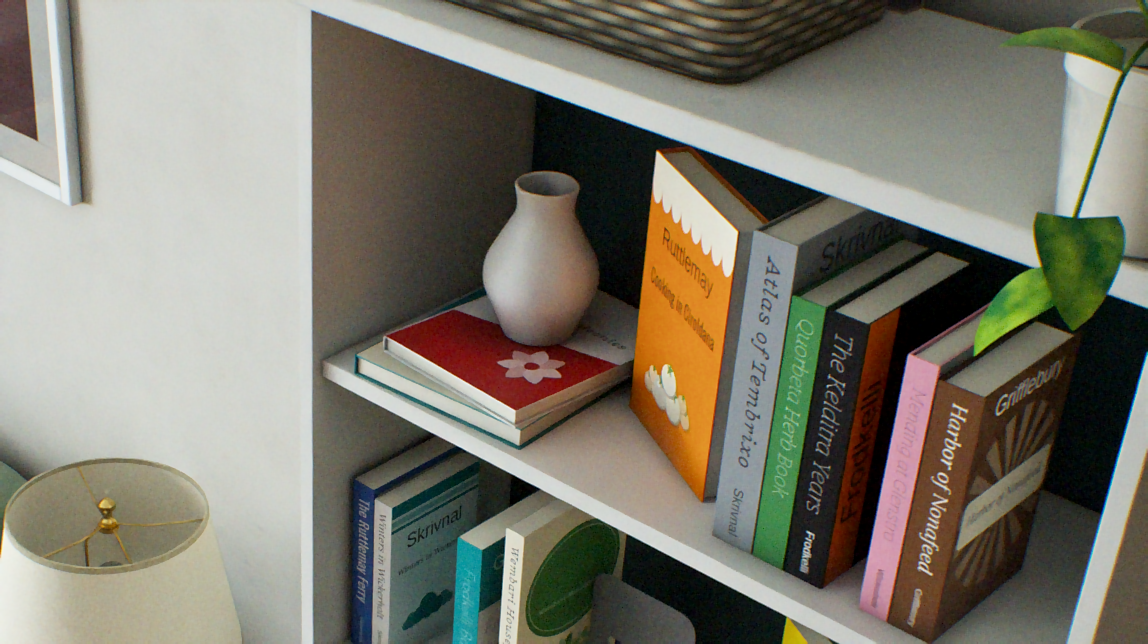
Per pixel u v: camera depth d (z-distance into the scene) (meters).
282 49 2.146
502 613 1.793
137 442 2.697
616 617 1.843
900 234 1.488
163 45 2.299
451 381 1.689
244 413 2.479
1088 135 1.113
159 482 2.430
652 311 1.636
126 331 2.605
